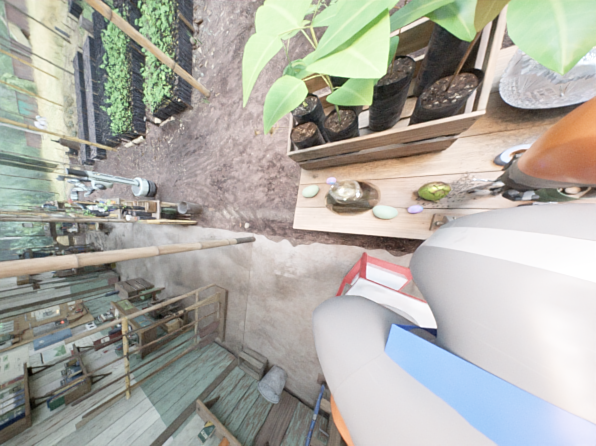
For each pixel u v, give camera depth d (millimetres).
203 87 1947
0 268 566
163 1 1934
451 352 103
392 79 324
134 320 2192
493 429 75
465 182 418
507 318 89
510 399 76
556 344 76
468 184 416
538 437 67
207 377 1850
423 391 97
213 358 2101
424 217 467
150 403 1567
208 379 1828
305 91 245
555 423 67
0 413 1357
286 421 1489
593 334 73
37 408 1477
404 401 98
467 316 103
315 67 186
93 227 4680
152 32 2145
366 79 228
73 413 1457
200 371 1916
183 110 2379
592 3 125
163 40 2199
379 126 458
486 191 401
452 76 282
